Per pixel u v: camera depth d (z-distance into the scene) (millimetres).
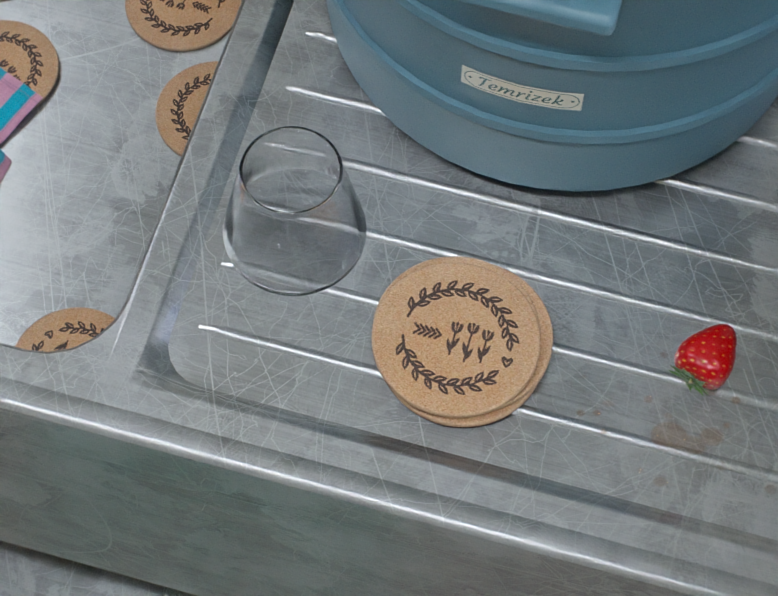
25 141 1446
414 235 1096
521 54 945
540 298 1059
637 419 1042
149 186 1429
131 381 1041
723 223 1104
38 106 1462
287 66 1152
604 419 1042
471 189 1110
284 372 1052
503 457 1030
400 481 1015
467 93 1010
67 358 1048
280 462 1018
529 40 938
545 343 1045
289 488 1019
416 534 1028
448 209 1105
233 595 1267
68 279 1389
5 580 1711
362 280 1081
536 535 1000
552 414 1040
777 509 1018
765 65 1015
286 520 1089
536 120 1011
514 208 1105
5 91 1458
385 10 995
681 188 1114
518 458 1030
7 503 1222
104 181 1430
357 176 1115
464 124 1043
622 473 1026
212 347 1059
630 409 1045
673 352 1062
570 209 1106
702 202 1110
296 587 1207
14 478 1168
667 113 1008
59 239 1405
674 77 970
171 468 1045
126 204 1421
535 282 1083
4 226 1410
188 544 1189
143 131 1453
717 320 1070
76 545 1266
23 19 1502
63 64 1481
